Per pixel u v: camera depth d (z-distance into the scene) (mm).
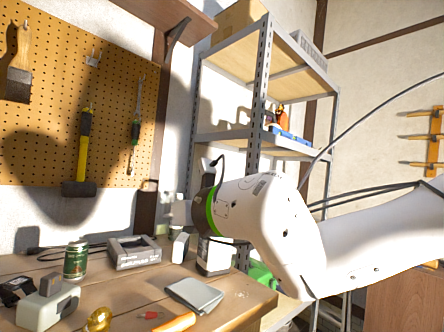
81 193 715
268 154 1543
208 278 641
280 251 288
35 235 703
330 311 1466
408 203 287
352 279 287
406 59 1425
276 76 1176
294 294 322
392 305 1066
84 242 562
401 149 1407
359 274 284
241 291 589
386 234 278
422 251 266
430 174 1282
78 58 730
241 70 1194
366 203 1528
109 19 806
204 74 1128
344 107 1690
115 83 815
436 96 1302
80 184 717
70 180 739
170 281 601
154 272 641
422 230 265
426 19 1366
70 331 392
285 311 1054
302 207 292
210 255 636
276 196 269
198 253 687
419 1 1399
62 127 713
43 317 377
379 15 1562
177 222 428
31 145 663
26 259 636
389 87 1482
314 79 1206
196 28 898
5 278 531
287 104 1564
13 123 633
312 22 1903
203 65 1114
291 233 279
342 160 1670
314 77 1183
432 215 264
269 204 269
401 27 1459
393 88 1465
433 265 1066
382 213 296
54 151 703
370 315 1129
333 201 1695
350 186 1613
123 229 896
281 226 275
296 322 1755
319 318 1699
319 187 1786
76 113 737
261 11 916
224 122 1252
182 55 1030
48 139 690
